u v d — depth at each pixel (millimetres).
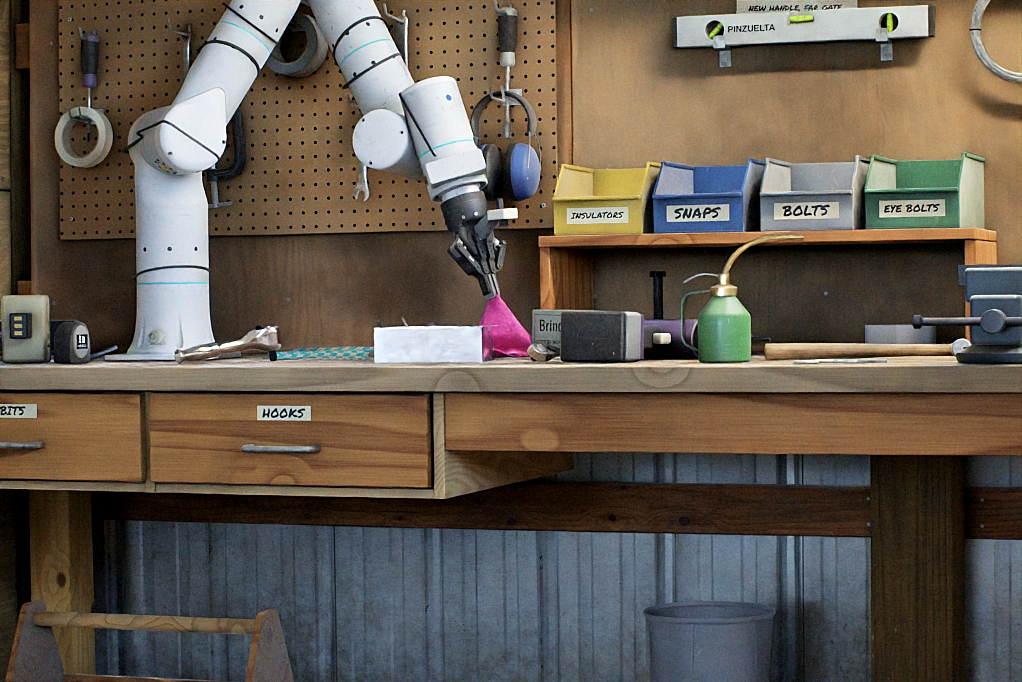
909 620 3893
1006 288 3108
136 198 3960
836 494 4075
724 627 3742
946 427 3209
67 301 4417
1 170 4437
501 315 3786
